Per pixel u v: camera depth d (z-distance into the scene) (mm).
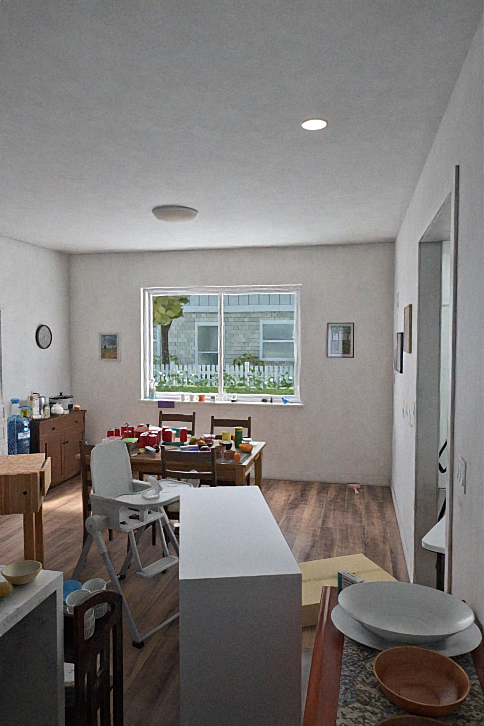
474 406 1722
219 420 5033
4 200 3969
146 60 1947
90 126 2562
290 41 1820
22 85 2142
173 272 6345
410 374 3851
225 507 2638
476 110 1739
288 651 1916
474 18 1688
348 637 1497
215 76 2067
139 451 4236
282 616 1908
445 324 5676
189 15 1673
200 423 6348
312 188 3639
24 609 1528
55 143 2789
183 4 1617
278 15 1673
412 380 3704
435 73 2042
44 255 6126
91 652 1838
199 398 6317
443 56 1917
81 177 3389
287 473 6120
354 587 1631
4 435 4788
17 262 5644
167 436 4537
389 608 1606
